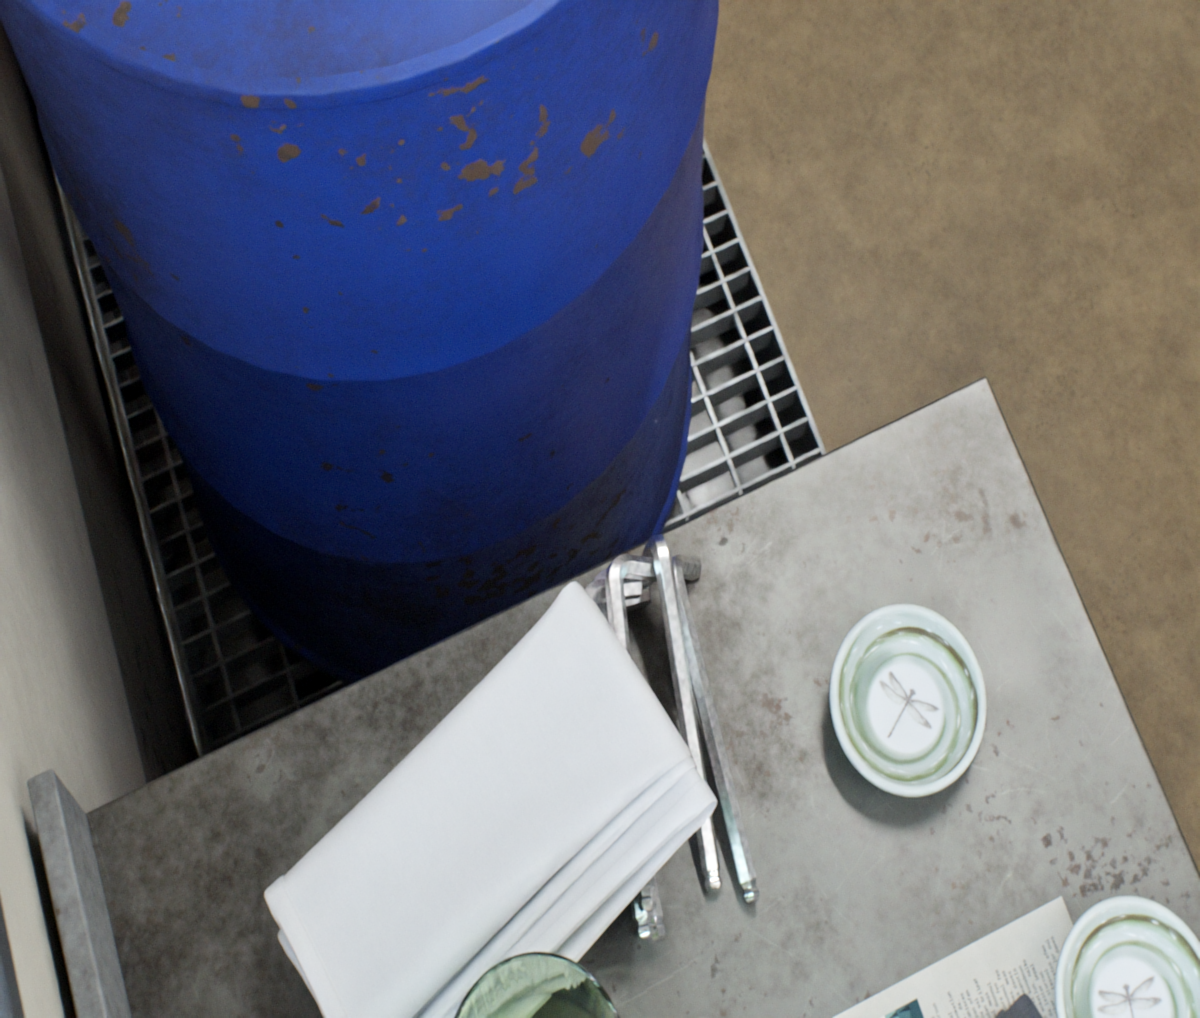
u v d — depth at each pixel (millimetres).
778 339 2022
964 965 1036
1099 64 2320
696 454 2129
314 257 1235
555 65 1159
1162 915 1024
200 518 2106
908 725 1076
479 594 1705
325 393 1385
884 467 1140
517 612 1110
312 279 1257
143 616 1870
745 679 1095
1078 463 2135
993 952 1039
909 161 2274
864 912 1048
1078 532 2106
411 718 1088
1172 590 2082
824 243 2235
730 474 2120
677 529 1127
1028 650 1100
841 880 1054
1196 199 2253
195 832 1066
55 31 1109
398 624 1740
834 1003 1031
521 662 1008
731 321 2048
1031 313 2202
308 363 1345
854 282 2217
